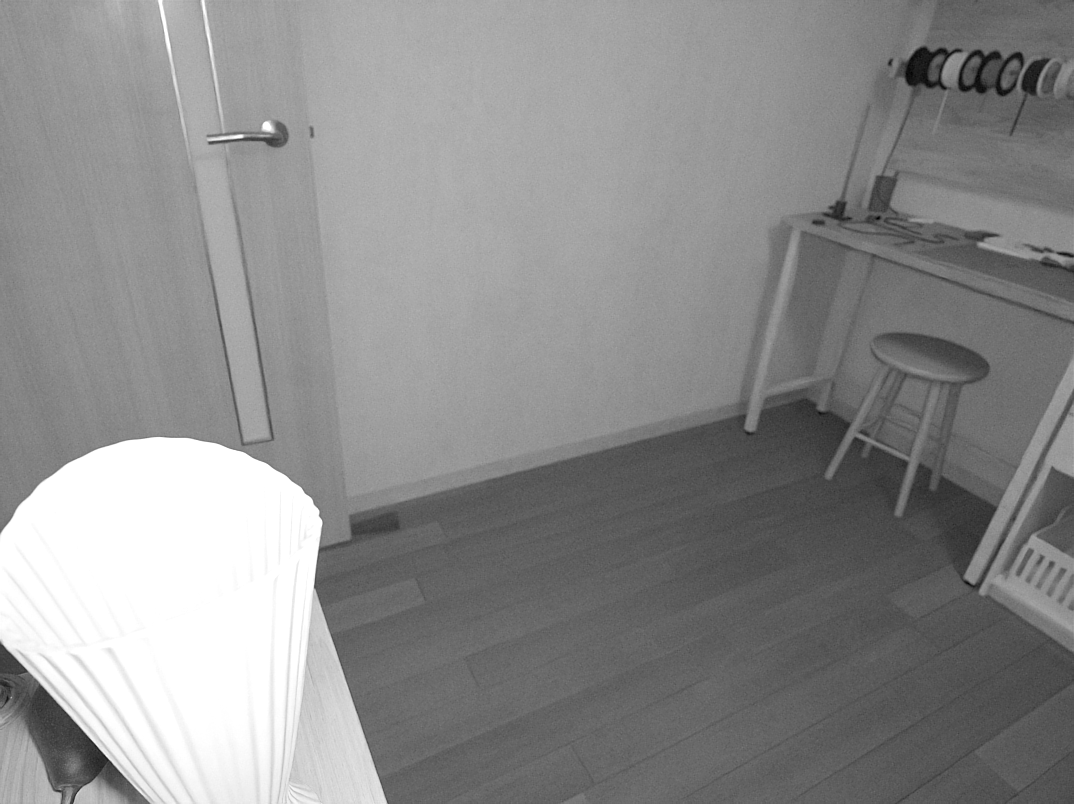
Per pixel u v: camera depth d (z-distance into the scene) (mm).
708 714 1343
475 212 1590
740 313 2190
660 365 2124
